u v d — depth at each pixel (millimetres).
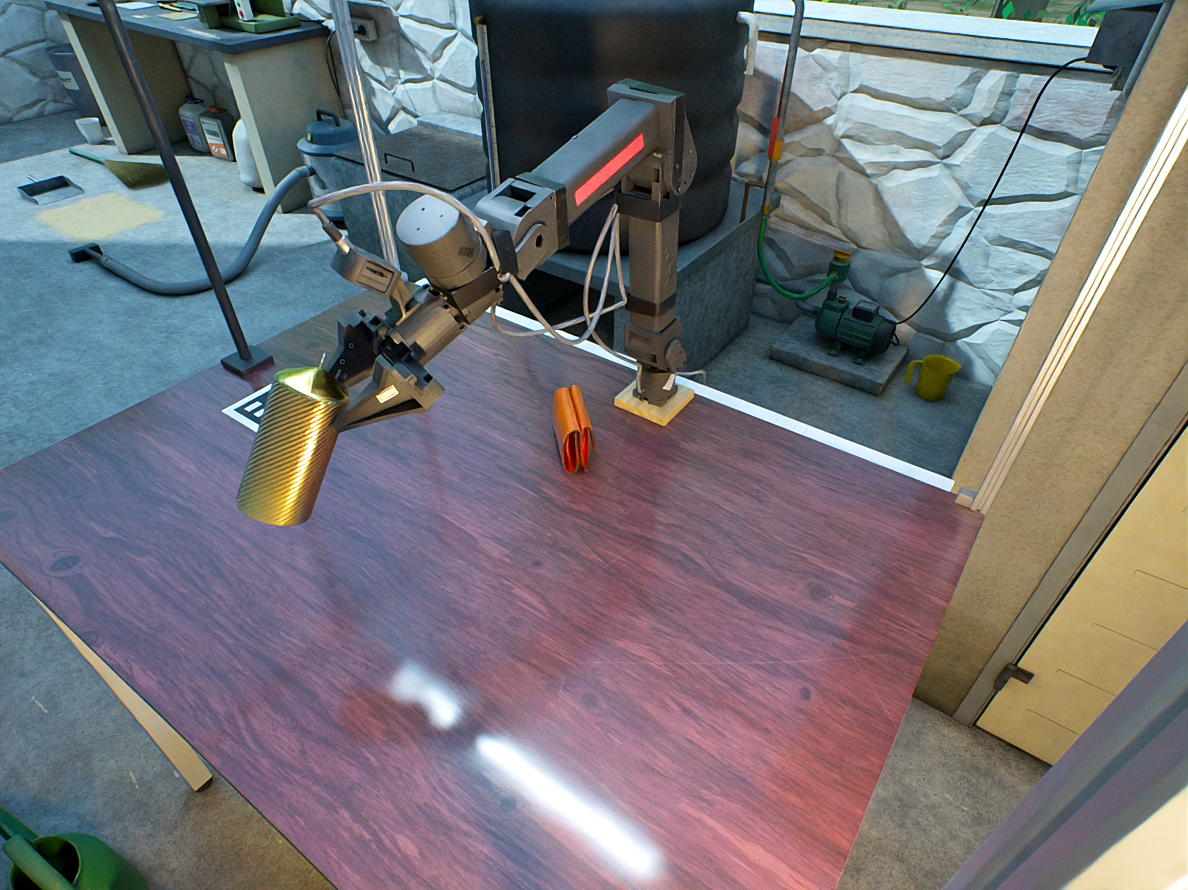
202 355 2776
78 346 2820
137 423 1085
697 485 983
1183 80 851
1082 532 1214
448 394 1144
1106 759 78
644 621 811
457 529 919
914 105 2288
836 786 671
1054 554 1270
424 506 951
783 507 951
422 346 656
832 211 2620
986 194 2305
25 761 1563
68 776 1537
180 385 1161
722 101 2046
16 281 3222
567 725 716
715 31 1890
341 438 1059
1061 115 2089
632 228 903
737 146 2699
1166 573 1171
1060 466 1178
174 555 886
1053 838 79
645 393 1089
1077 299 743
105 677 1212
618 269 940
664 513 942
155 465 1013
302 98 3668
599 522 929
